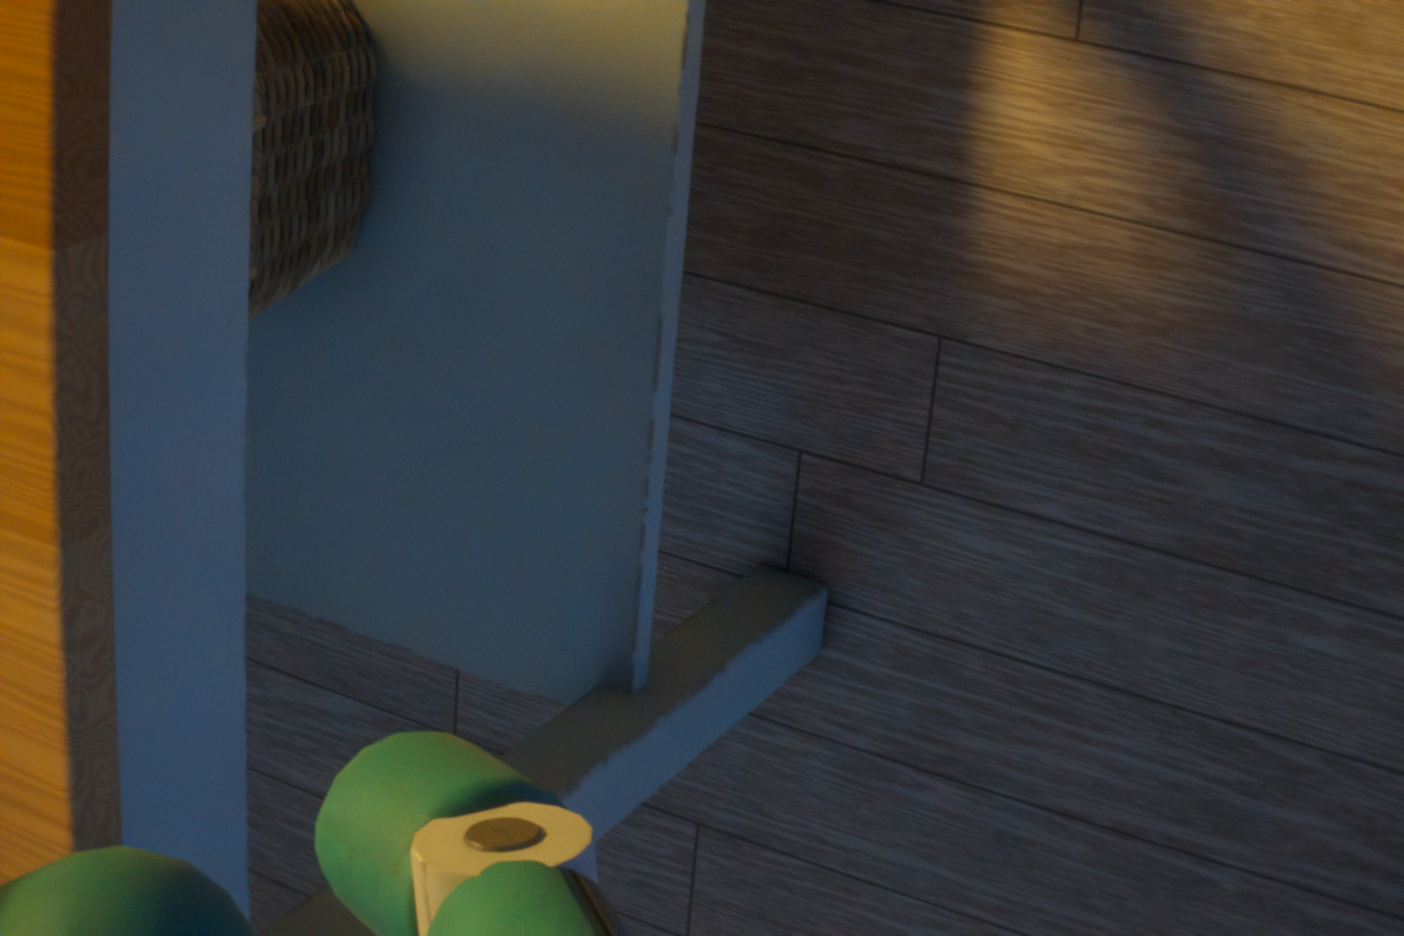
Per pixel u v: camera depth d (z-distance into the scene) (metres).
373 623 1.542
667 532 1.683
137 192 0.891
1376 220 1.374
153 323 0.921
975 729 1.613
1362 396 1.411
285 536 1.556
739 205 1.575
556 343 1.405
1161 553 1.507
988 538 1.563
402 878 0.207
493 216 1.399
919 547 1.590
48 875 0.157
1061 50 1.436
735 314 1.602
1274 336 1.427
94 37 0.784
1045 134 1.458
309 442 1.521
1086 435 1.507
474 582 1.491
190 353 0.948
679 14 1.300
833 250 1.553
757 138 1.554
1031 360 1.510
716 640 1.537
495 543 1.473
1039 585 1.556
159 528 0.959
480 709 1.816
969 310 1.520
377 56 1.404
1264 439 1.450
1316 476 1.441
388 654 1.844
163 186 0.905
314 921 1.197
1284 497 1.455
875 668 1.636
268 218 1.331
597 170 1.355
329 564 1.544
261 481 1.551
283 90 1.307
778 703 1.683
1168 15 1.396
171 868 0.159
